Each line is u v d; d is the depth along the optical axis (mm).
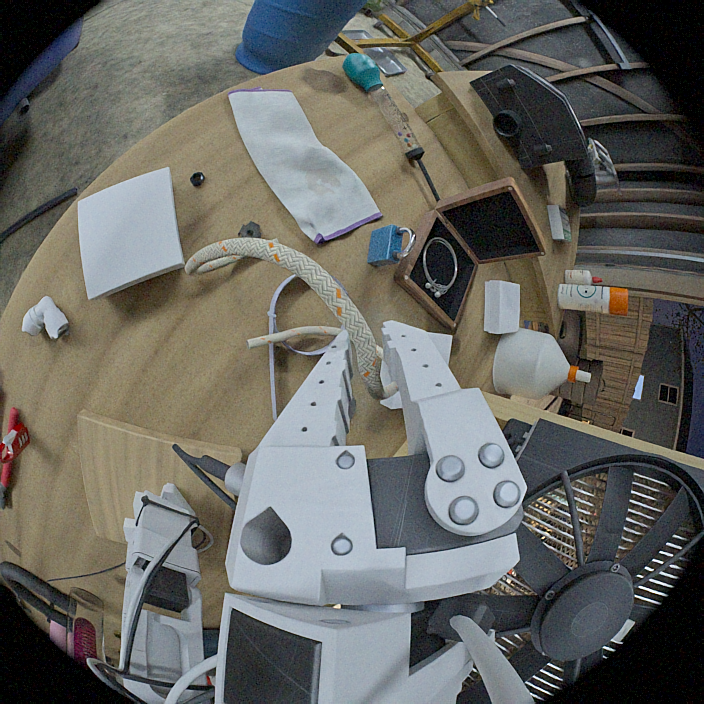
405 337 101
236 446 246
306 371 273
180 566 108
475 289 391
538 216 401
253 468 58
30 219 418
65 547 122
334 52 899
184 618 77
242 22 583
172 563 106
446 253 342
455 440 51
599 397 5042
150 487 188
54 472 136
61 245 132
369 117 260
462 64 1043
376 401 322
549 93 180
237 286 228
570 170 332
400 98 277
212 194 201
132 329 185
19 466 103
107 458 164
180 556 118
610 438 192
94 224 128
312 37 553
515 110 261
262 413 256
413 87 1198
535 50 541
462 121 312
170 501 186
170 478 198
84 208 119
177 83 604
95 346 167
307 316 265
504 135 298
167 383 207
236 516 51
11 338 106
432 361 87
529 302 540
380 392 125
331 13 405
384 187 285
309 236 247
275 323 233
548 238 435
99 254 137
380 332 310
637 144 493
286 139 215
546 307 473
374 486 54
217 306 222
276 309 249
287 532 60
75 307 152
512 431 263
